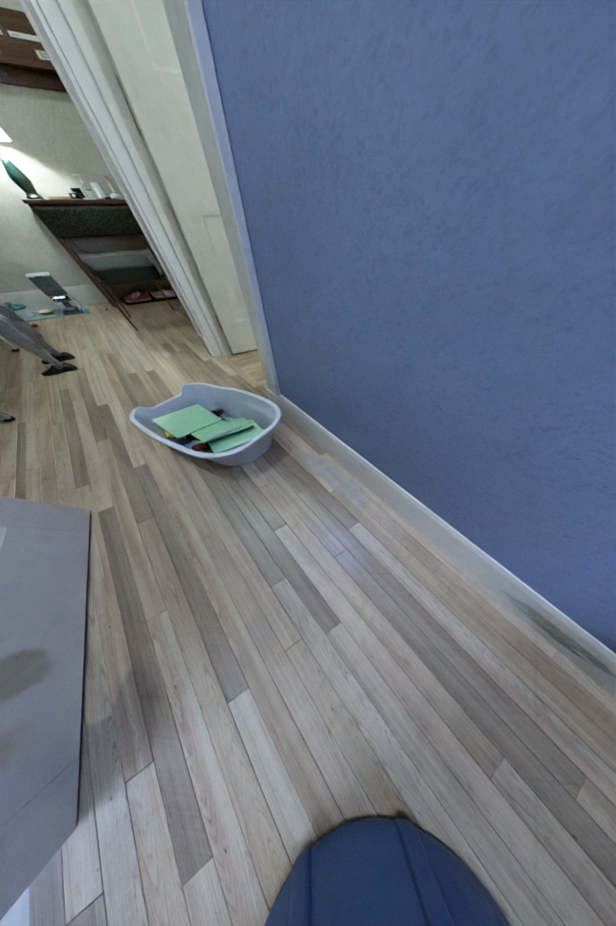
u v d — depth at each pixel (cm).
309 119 26.1
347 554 69.0
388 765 43.3
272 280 50.9
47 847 34.8
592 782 42.2
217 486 84.9
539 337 22.7
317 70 22.9
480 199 20.0
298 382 75.5
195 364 146.8
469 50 16.1
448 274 25.2
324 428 83.2
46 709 42.6
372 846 35.1
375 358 41.8
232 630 56.7
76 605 57.0
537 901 35.0
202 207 90.4
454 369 31.6
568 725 46.7
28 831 34.1
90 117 67.0
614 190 15.2
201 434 84.3
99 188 171.3
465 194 20.5
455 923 28.5
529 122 16.0
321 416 78.7
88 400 120.3
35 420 109.3
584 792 41.5
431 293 27.7
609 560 31.7
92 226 128.8
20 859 32.3
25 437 101.6
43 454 95.0
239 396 92.4
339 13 19.5
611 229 16.2
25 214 169.9
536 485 33.1
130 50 60.4
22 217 170.3
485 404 31.3
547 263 19.4
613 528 28.7
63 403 118.4
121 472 89.0
